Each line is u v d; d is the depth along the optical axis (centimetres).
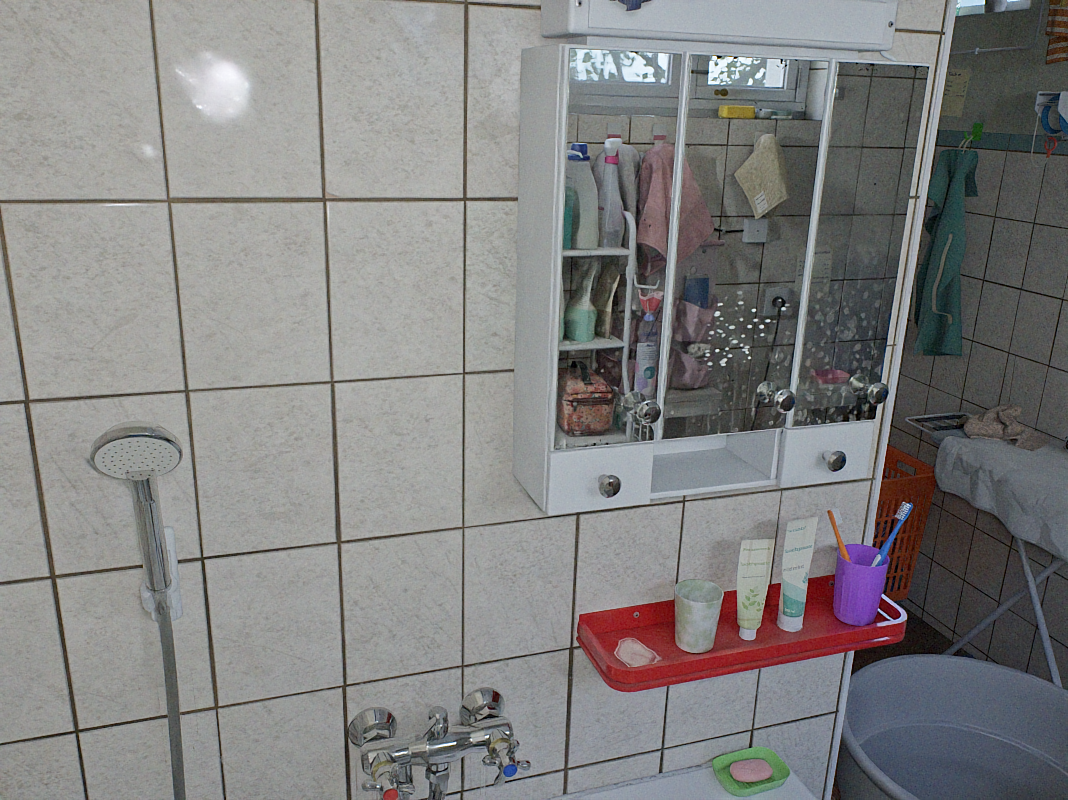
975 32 300.4
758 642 128.7
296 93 96.0
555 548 123.5
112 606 106.3
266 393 104.6
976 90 301.8
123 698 110.2
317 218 100.4
